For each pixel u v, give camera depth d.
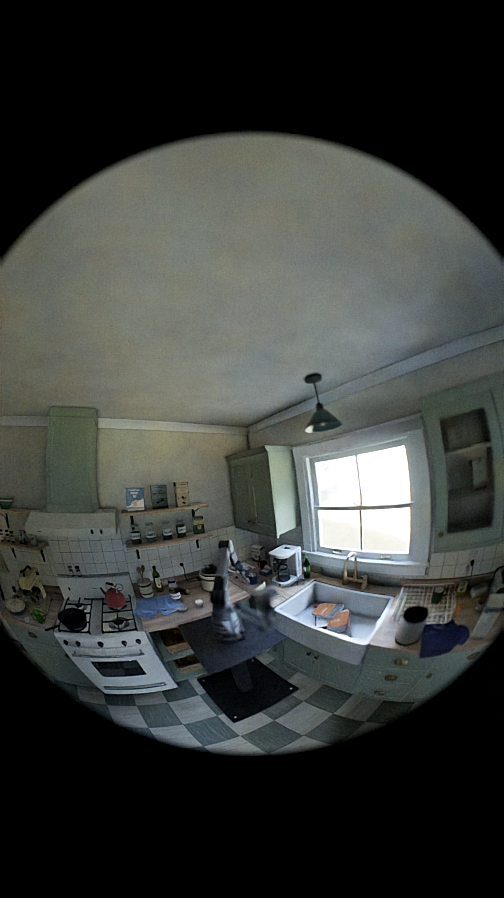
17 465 0.775
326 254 0.364
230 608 0.649
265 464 1.671
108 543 1.225
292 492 1.738
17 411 0.731
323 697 0.420
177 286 0.456
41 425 1.002
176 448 1.848
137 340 0.660
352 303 0.568
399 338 0.745
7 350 0.269
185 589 1.296
